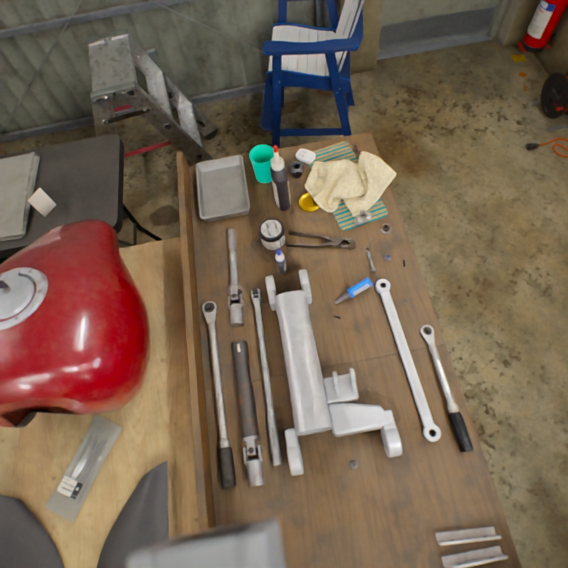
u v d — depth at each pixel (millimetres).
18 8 2063
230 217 1246
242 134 2600
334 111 2624
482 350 1892
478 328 1938
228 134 2610
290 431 906
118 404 999
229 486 902
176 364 1181
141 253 1355
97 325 908
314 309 1104
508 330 1922
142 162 2566
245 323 1103
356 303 1102
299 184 1290
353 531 875
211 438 981
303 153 1320
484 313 1968
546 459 1676
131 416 1126
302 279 1065
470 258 2100
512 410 1769
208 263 1192
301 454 950
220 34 2374
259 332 1069
